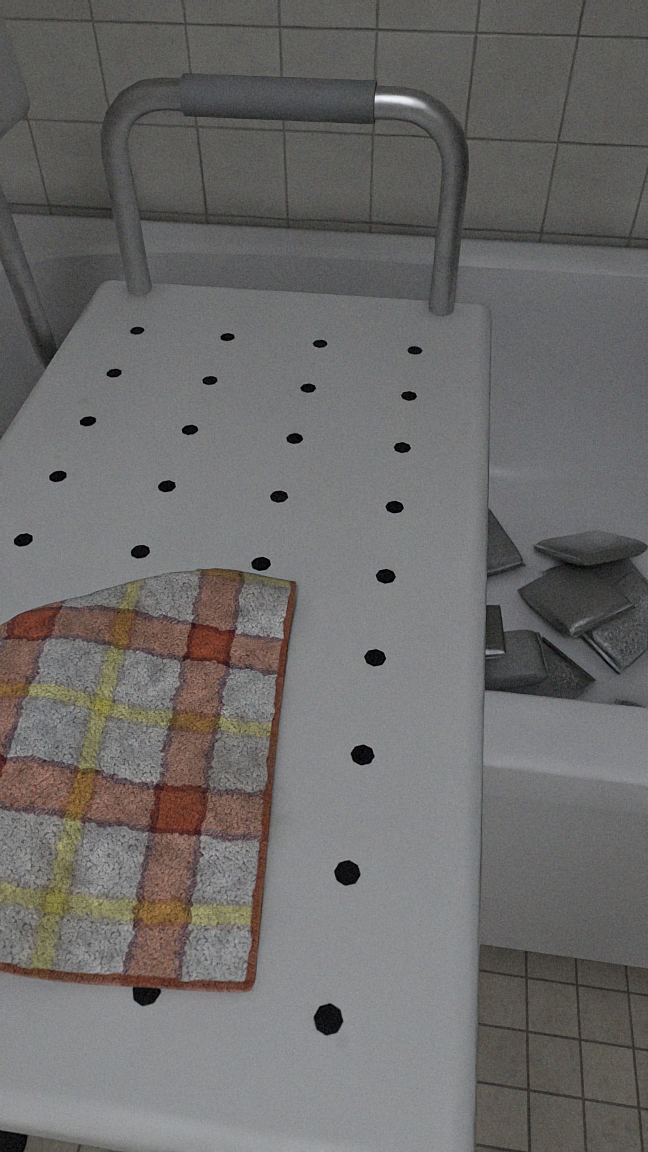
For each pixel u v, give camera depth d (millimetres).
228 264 1074
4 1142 752
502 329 1083
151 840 439
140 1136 363
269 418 699
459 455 664
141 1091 371
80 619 512
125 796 452
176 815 450
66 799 436
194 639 522
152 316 810
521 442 1176
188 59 976
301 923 420
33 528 613
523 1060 819
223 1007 394
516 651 944
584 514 1153
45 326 787
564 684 942
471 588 570
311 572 581
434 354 760
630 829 626
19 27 977
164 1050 382
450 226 741
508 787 584
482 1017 846
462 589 568
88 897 420
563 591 999
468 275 1044
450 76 949
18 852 419
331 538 603
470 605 560
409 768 477
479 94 958
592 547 1024
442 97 966
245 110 693
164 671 504
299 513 621
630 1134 778
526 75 937
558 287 1037
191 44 964
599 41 904
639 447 1156
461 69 942
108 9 950
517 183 1023
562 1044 828
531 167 1007
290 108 686
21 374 1108
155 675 501
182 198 1097
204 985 397
